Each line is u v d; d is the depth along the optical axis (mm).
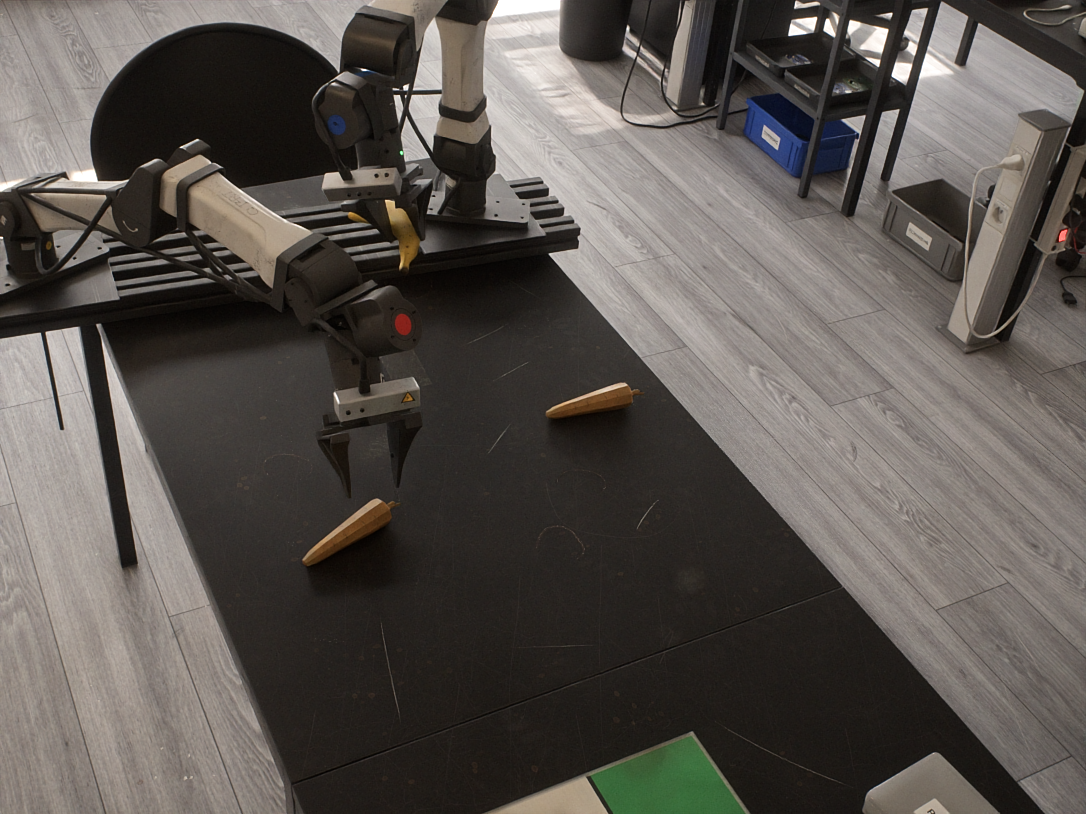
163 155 2306
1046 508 2786
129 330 1778
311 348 1783
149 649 2284
